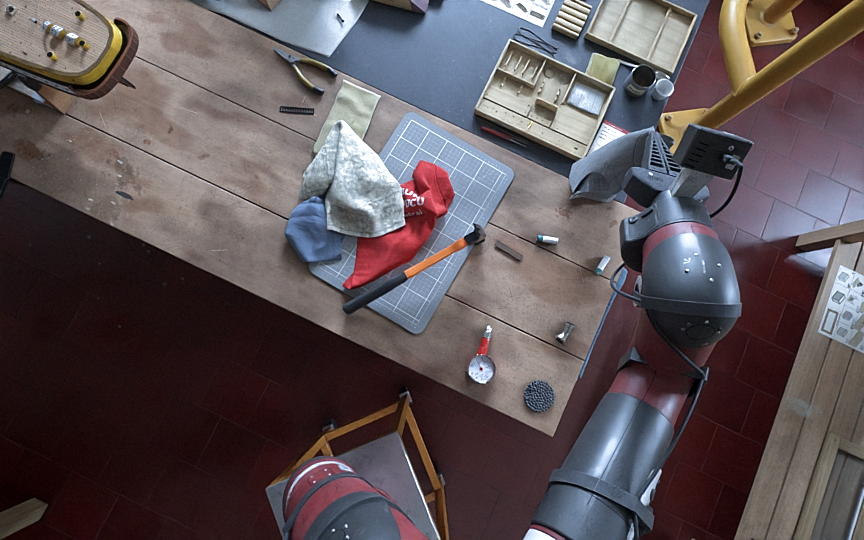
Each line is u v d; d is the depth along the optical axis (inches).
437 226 39.16
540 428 37.34
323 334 67.59
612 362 69.02
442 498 54.35
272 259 38.24
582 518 16.30
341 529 14.43
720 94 76.12
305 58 40.47
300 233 37.69
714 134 19.30
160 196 38.54
